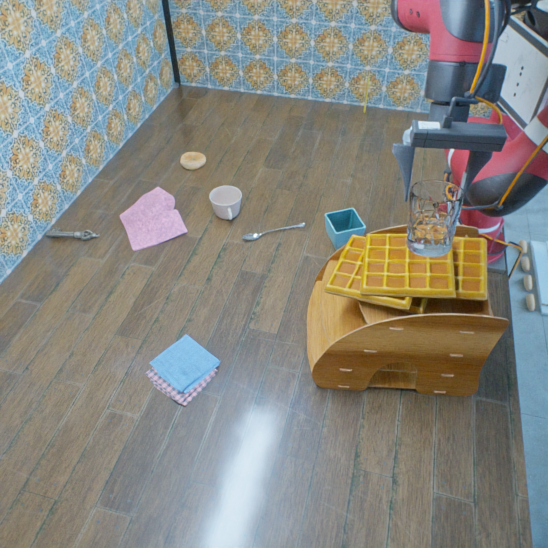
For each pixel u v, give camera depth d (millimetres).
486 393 1061
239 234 1423
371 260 945
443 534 868
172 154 1717
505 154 961
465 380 1012
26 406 1045
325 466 953
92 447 982
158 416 1028
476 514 891
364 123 1857
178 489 924
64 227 1449
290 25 1806
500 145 667
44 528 878
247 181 1603
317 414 1029
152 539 865
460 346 929
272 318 1207
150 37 1813
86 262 1347
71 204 1525
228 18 1845
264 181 1603
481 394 1059
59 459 965
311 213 1488
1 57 1164
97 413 1033
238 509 899
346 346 953
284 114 1908
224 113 1916
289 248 1381
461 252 961
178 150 1734
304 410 1035
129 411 1036
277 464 956
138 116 1830
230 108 1943
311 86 1951
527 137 925
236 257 1357
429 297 876
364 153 1715
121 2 1596
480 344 921
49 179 1408
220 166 1664
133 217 1435
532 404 2056
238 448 979
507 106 1069
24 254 1363
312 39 1821
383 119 1877
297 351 1139
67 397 1060
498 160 970
